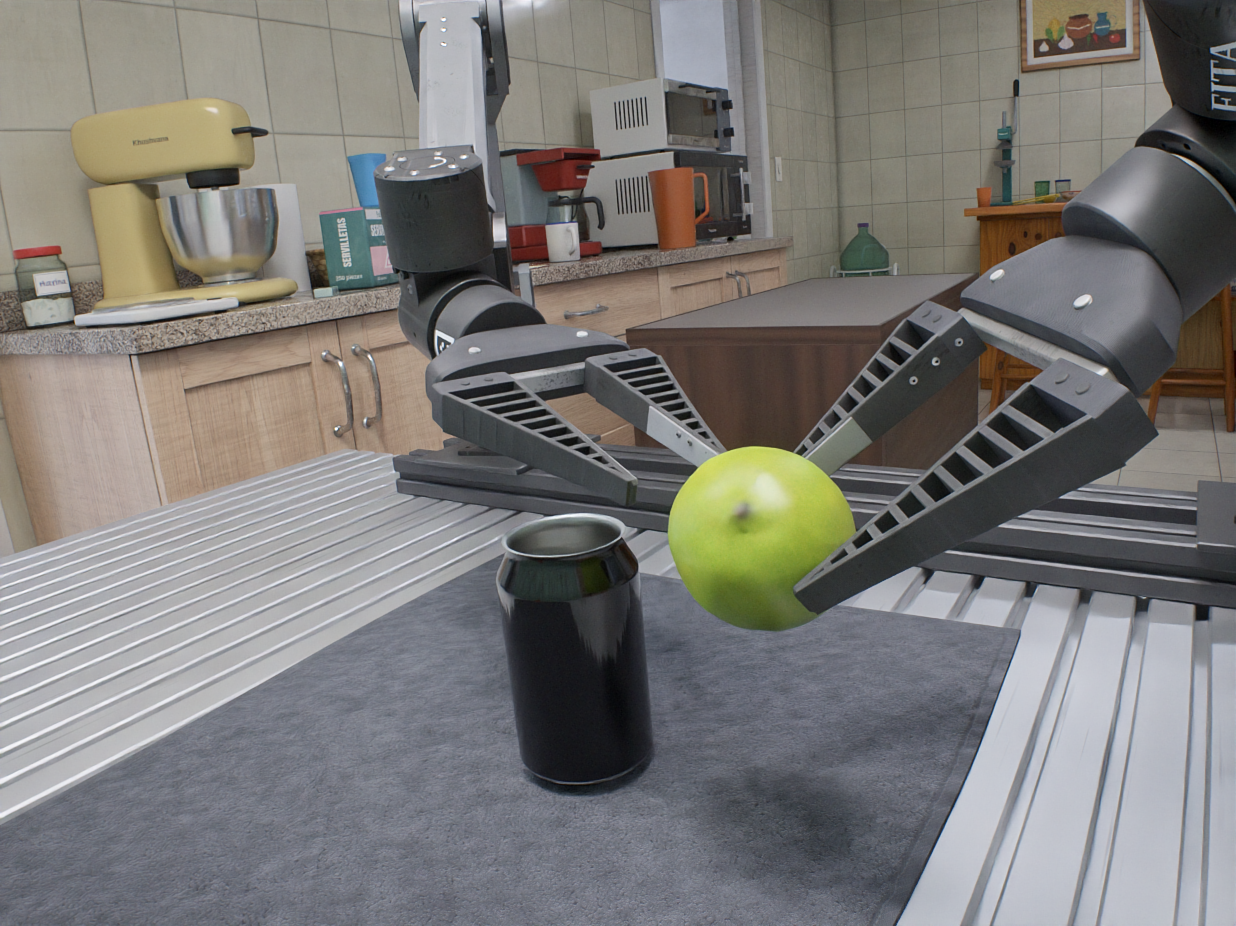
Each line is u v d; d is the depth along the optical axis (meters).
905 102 4.587
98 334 1.168
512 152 2.317
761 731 0.433
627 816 0.377
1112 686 0.445
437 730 0.458
